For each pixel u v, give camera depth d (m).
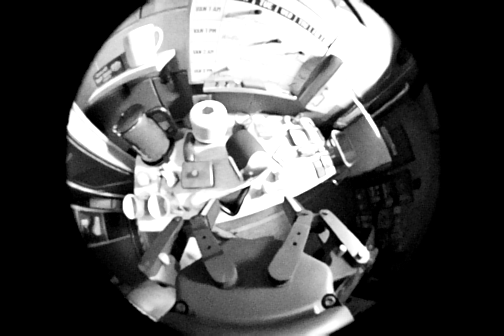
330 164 0.633
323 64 0.295
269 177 0.446
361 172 0.899
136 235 0.508
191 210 0.298
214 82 0.306
